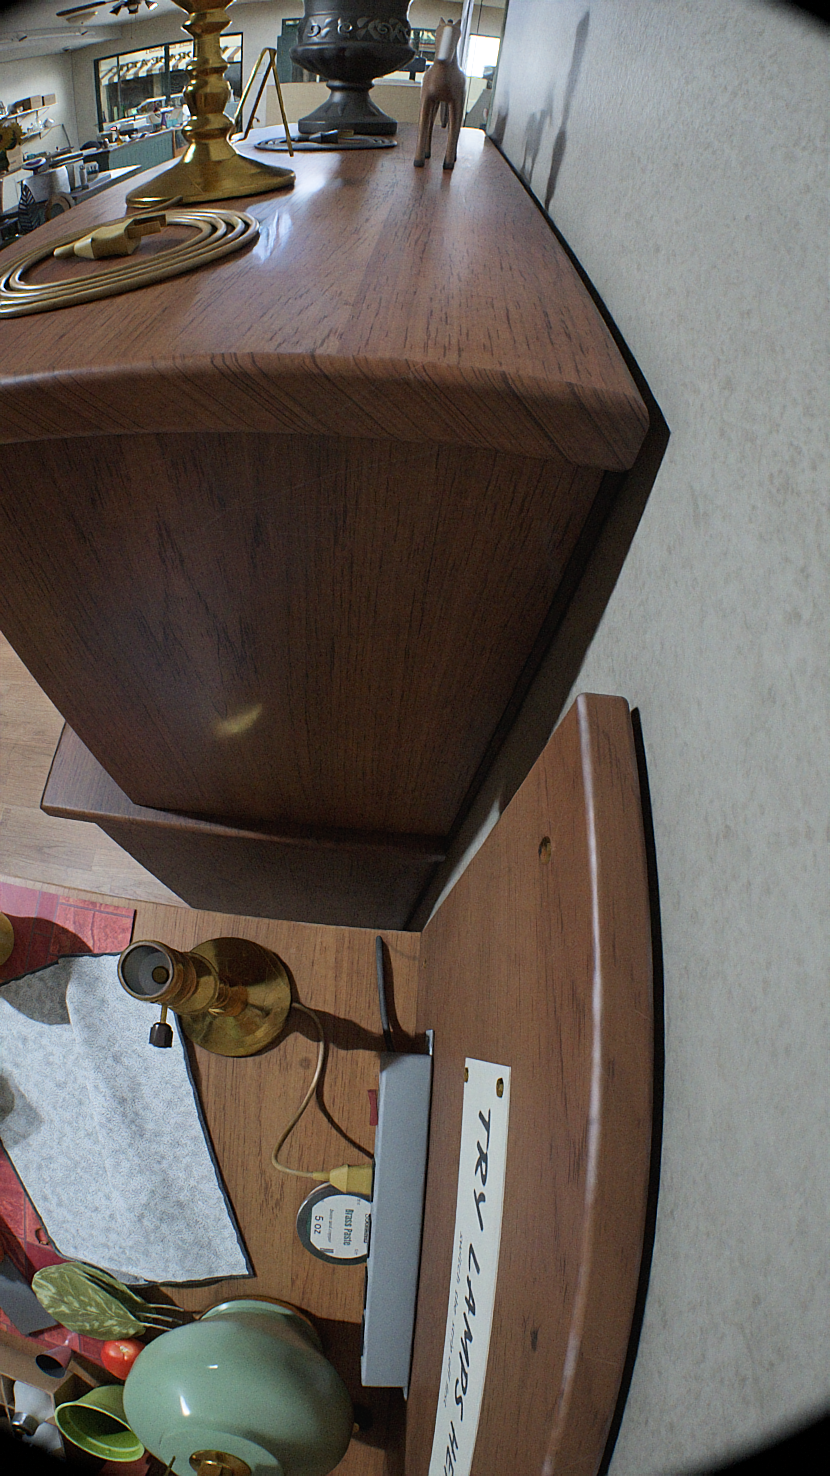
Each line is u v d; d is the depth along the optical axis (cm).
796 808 10.2
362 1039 52.8
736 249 11.0
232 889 84.7
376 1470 25.3
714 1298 7.5
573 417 16.4
